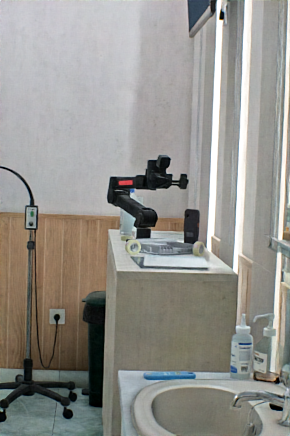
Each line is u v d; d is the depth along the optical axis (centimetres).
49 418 435.5
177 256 308.4
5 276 489.8
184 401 211.6
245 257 301.1
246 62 345.1
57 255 490.5
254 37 298.5
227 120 339.1
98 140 487.6
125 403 200.5
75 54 483.1
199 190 441.7
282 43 241.3
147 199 491.6
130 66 485.3
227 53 360.1
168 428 207.9
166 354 272.2
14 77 482.3
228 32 358.7
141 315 270.8
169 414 208.9
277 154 234.6
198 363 273.0
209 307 271.7
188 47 486.2
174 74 487.0
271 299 245.5
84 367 496.4
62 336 494.2
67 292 492.4
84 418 438.2
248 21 343.9
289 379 179.4
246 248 302.9
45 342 494.0
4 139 484.7
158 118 488.4
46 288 491.6
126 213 387.9
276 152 245.4
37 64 482.4
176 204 492.7
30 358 448.9
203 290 271.2
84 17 481.8
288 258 226.2
